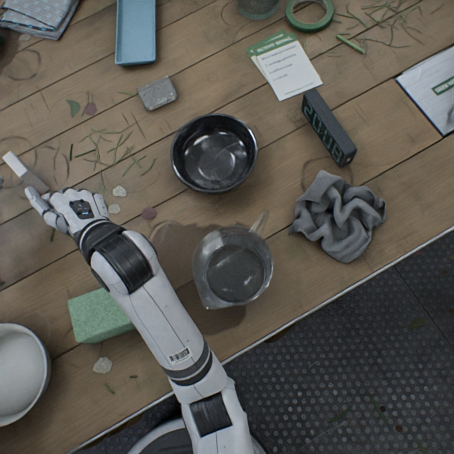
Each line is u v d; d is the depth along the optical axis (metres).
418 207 0.800
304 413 1.528
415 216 0.795
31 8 1.000
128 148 0.889
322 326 1.614
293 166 0.846
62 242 0.837
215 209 0.832
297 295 0.769
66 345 0.776
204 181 0.839
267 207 0.824
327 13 0.934
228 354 0.748
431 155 0.829
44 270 0.823
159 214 0.838
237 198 0.835
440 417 1.489
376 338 1.585
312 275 0.777
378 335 1.587
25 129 0.924
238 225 0.818
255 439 1.373
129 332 0.773
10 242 0.846
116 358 0.761
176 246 0.815
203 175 0.848
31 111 0.937
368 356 1.568
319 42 0.929
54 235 0.843
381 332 1.590
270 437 1.514
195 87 0.920
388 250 0.780
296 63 0.914
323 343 1.595
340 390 1.541
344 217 0.766
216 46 0.948
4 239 0.849
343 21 0.941
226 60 0.935
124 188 0.862
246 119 0.886
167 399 1.580
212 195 0.841
